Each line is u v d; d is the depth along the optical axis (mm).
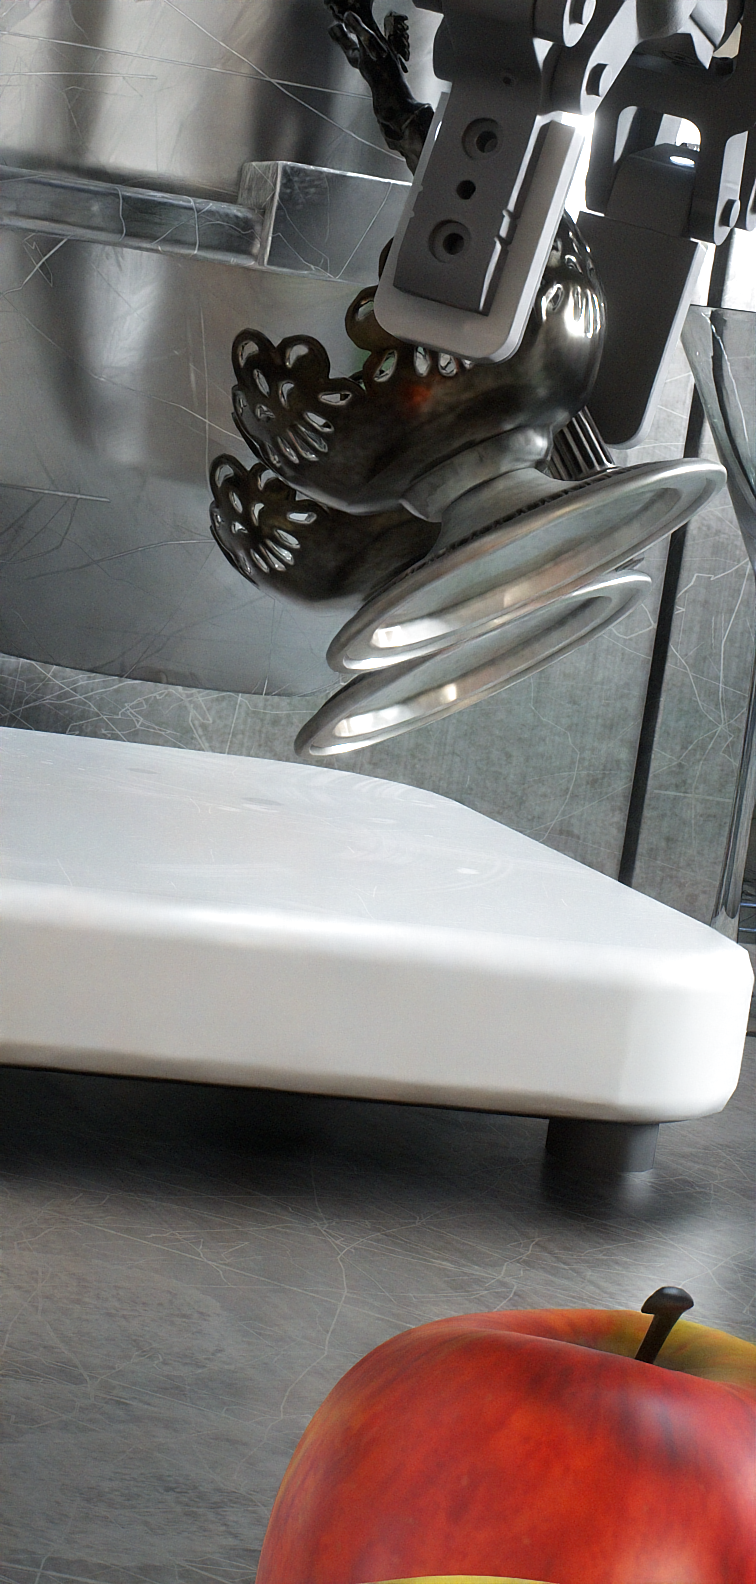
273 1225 677
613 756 1169
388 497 563
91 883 734
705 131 606
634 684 1171
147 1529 493
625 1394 364
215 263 766
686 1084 764
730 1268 700
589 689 1166
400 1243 679
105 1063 724
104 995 721
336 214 726
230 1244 658
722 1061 775
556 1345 372
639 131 638
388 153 768
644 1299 665
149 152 762
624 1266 688
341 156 765
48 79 768
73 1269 623
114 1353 576
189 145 761
